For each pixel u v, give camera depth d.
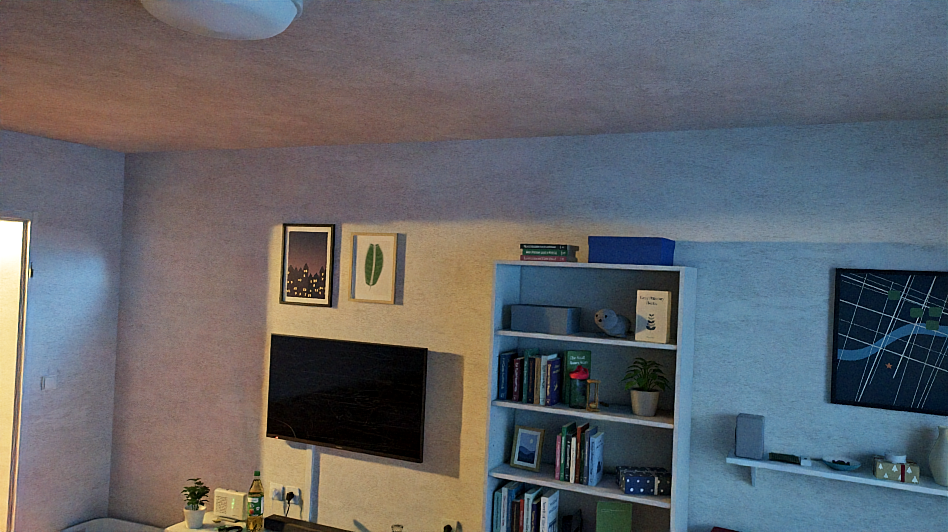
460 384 3.546
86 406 4.406
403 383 3.612
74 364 4.325
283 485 3.994
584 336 3.015
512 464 3.219
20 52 2.367
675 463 2.797
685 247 3.104
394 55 2.186
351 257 3.813
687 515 3.059
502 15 1.805
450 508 3.556
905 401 2.741
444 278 3.596
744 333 2.997
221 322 4.210
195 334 4.293
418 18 1.853
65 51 2.326
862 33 1.842
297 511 3.950
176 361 4.353
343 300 3.851
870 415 2.802
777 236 2.951
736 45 1.965
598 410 2.994
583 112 2.844
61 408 4.265
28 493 4.116
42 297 4.135
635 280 3.157
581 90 2.505
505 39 1.989
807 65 2.123
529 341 3.361
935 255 2.723
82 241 4.338
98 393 4.473
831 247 2.868
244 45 2.158
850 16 1.729
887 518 2.773
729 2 1.665
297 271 3.974
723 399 3.027
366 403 3.702
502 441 3.266
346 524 3.813
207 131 3.654
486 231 3.503
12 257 4.077
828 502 2.857
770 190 2.966
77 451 4.367
